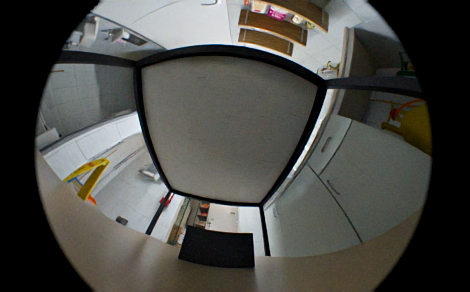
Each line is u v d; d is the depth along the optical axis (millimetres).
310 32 272
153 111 445
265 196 883
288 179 1403
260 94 399
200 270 144
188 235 314
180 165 691
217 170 692
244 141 549
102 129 296
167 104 428
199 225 2604
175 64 305
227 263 227
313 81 296
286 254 426
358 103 280
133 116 613
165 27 274
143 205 934
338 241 154
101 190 637
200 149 594
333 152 370
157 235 671
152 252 144
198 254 243
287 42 530
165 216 950
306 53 589
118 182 998
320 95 319
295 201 625
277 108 429
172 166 708
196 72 342
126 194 917
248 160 626
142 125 453
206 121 489
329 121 404
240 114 463
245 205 948
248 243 324
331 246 171
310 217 412
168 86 370
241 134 525
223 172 701
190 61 305
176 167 710
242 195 884
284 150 569
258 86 377
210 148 586
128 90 1072
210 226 2502
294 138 516
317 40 315
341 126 313
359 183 177
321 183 422
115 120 408
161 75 328
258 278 108
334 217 248
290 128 483
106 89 553
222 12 239
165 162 689
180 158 649
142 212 834
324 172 418
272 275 112
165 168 734
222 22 350
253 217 1238
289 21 259
